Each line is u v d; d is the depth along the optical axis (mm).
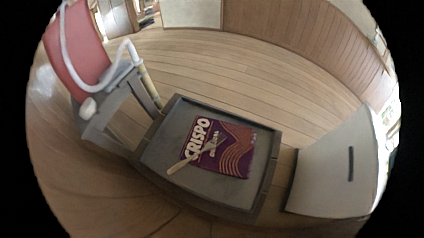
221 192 311
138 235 76
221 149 326
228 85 734
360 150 100
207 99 672
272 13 854
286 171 442
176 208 282
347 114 611
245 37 1234
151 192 303
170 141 404
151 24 2087
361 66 456
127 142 521
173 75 799
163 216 188
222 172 290
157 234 106
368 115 90
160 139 407
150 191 306
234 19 1129
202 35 1245
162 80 774
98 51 200
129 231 72
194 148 327
